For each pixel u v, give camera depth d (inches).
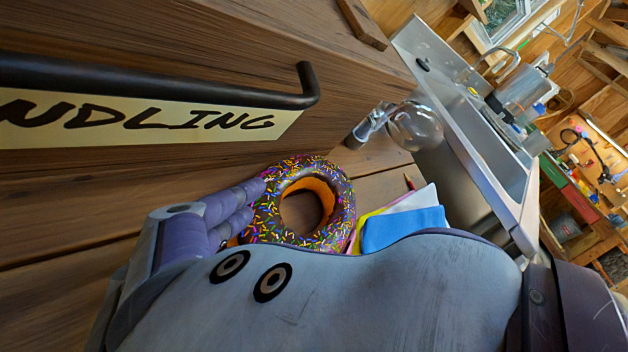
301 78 4.70
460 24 33.48
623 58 128.12
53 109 3.66
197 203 3.80
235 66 4.22
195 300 1.99
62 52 3.28
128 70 2.37
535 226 16.73
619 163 112.75
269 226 5.96
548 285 2.14
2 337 3.36
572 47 104.52
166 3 3.05
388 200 11.35
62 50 3.27
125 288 2.32
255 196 5.10
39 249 4.02
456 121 37.75
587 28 89.92
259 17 4.07
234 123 5.97
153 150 5.22
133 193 5.30
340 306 1.99
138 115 4.47
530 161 44.47
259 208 6.05
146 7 2.96
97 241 4.54
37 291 3.76
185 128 5.26
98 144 4.43
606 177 103.57
